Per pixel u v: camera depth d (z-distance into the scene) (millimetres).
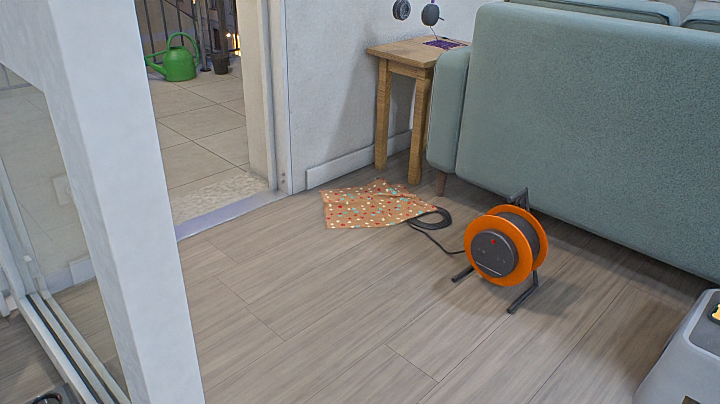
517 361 1347
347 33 1992
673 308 1555
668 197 1441
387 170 2327
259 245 1772
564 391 1266
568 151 1602
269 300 1524
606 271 1708
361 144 2303
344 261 1708
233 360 1317
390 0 2099
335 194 2108
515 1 1699
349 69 2073
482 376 1299
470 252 1603
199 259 1690
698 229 1414
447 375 1298
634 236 1550
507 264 1481
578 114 1543
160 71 3339
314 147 2091
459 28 2526
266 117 1961
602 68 1451
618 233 1582
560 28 1498
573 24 1477
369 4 2021
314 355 1341
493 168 1824
